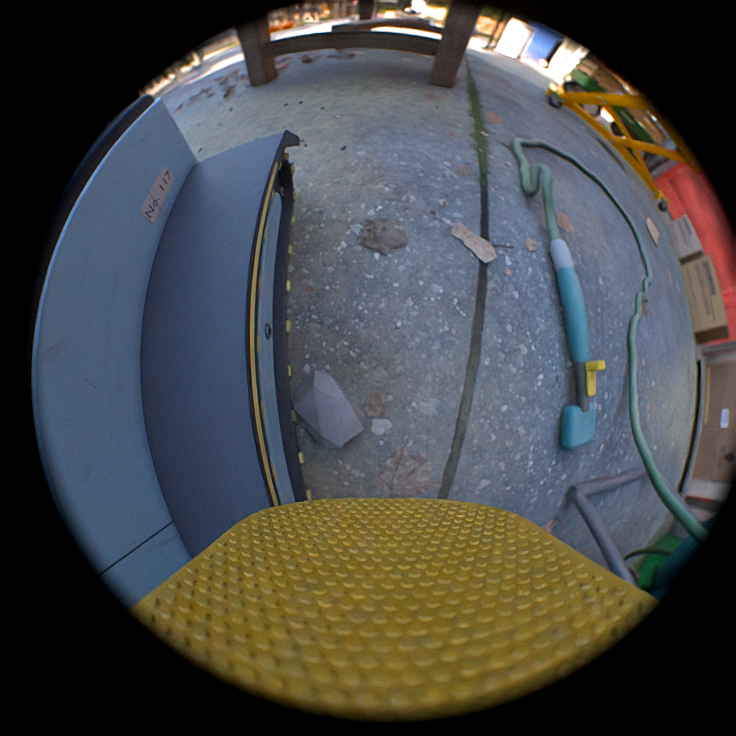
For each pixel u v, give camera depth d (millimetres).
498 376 272
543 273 294
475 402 266
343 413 222
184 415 107
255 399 119
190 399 108
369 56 363
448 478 255
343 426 221
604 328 303
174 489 99
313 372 230
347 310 260
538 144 334
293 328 253
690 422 379
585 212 333
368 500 96
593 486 253
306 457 242
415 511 84
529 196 311
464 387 266
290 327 245
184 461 103
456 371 267
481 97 360
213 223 118
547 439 273
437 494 252
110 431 62
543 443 271
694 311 411
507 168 314
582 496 237
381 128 296
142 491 75
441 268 276
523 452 267
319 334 255
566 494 270
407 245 274
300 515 74
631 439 298
